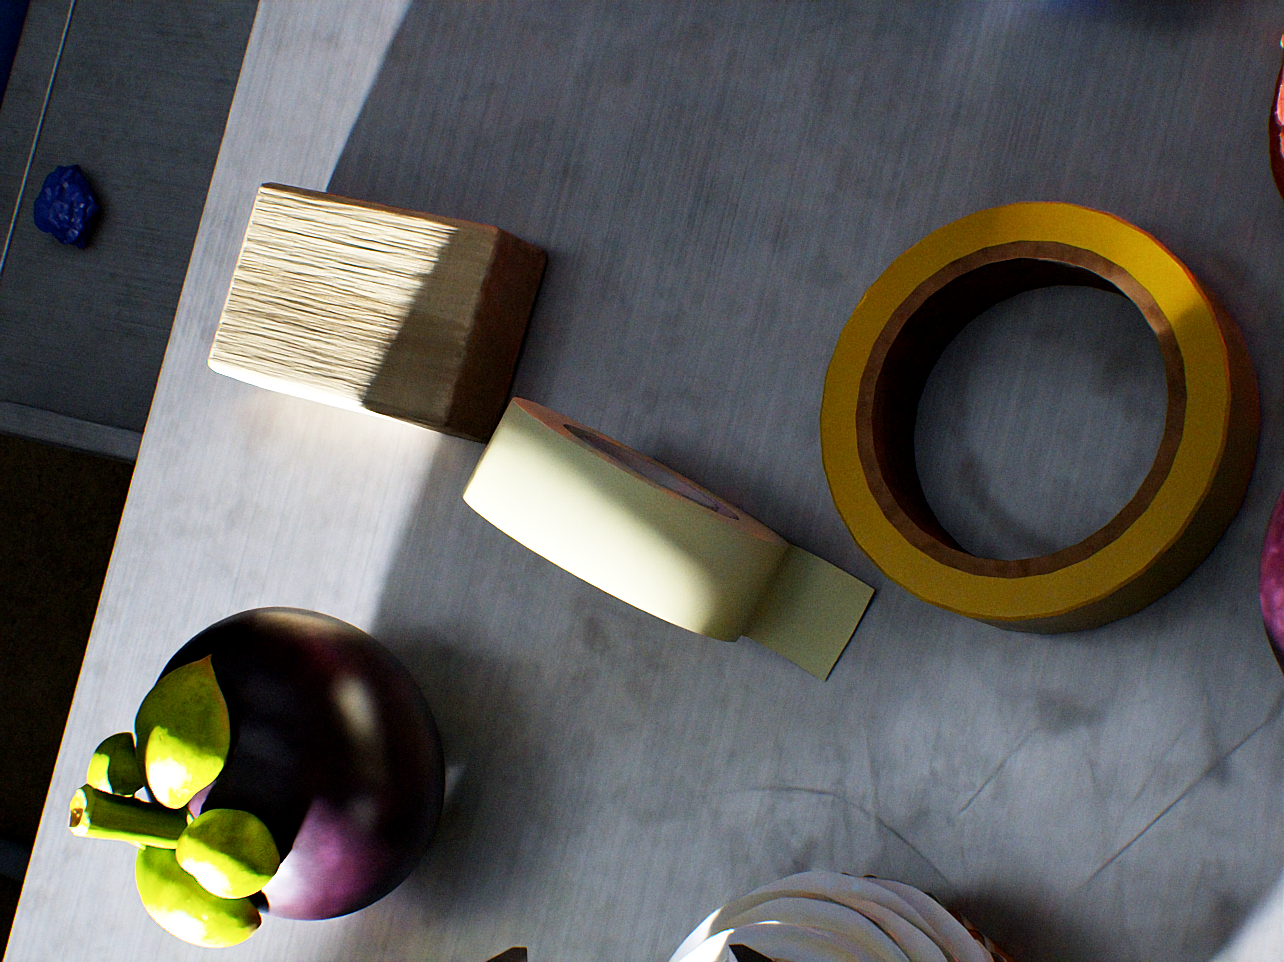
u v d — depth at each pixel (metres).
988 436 0.441
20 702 1.562
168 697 0.438
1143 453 0.427
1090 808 0.420
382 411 0.481
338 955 0.487
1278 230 0.422
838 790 0.443
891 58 0.464
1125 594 0.410
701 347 0.472
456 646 0.486
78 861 0.522
